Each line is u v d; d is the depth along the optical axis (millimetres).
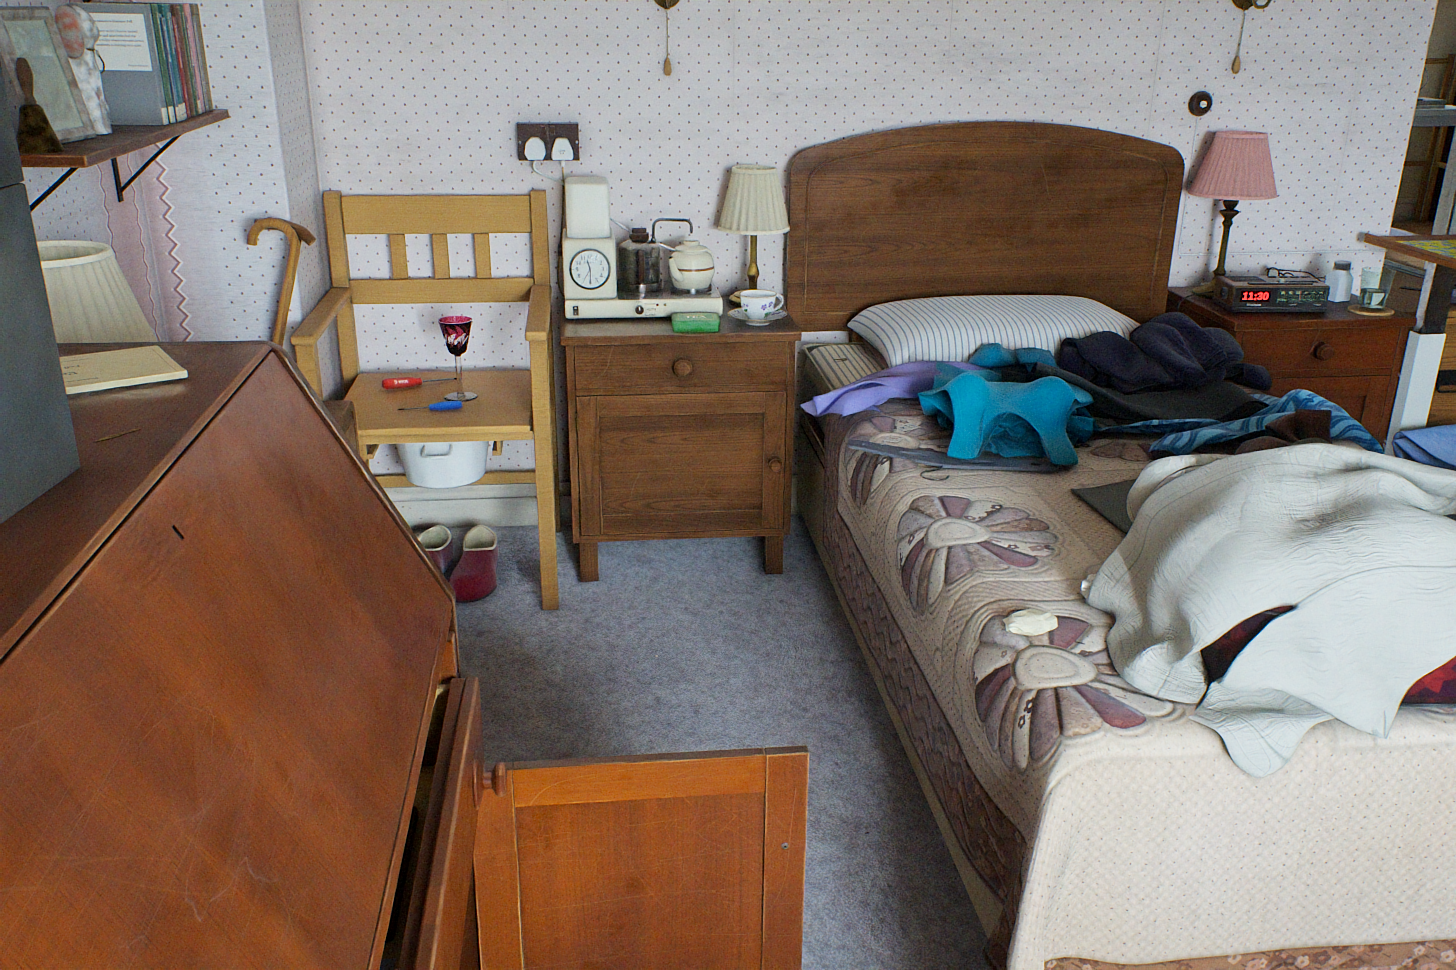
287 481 1148
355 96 3009
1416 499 1564
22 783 651
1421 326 3394
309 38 2954
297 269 2806
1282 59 3220
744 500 3058
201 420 1053
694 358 2907
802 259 3175
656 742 2431
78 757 700
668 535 3060
